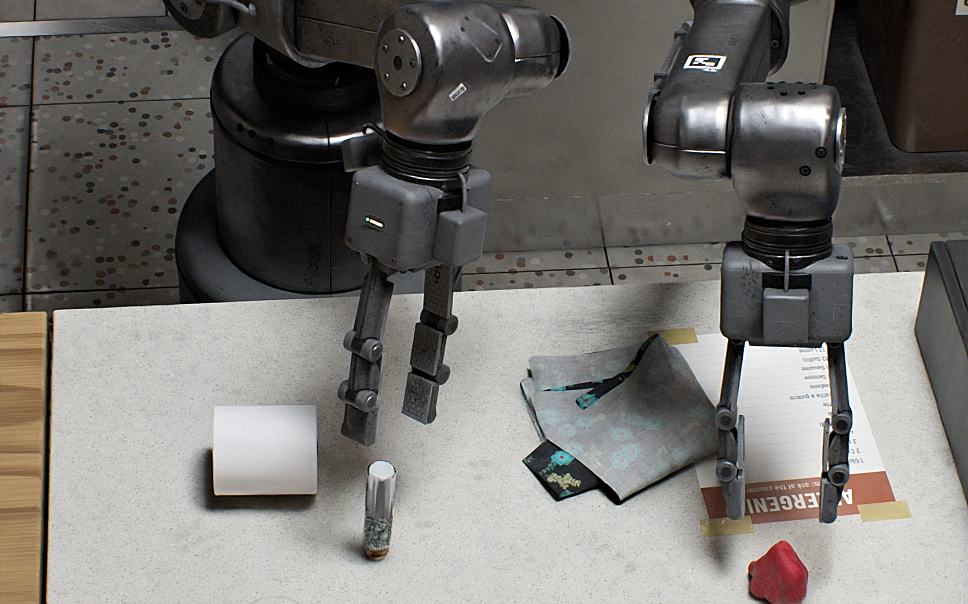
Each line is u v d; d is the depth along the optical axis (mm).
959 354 2106
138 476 2095
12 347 2193
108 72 3977
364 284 1928
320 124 2550
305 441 2042
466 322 2234
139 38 4038
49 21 4059
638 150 3517
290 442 2041
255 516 2069
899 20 3558
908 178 3629
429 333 1990
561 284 3675
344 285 2659
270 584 2019
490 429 2145
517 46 1892
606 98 3453
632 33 3386
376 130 1961
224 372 2181
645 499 2096
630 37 3390
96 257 3682
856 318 2254
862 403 2181
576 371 2174
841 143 1904
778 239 1913
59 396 2155
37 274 3653
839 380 1962
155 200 3772
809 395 2185
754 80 2045
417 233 1888
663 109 1918
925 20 3490
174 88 3954
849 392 2189
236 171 2599
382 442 2130
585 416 2140
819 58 3444
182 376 2176
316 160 2545
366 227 1902
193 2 2147
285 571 2029
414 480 2102
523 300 2256
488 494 2094
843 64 3795
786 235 1911
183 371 2180
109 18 4075
